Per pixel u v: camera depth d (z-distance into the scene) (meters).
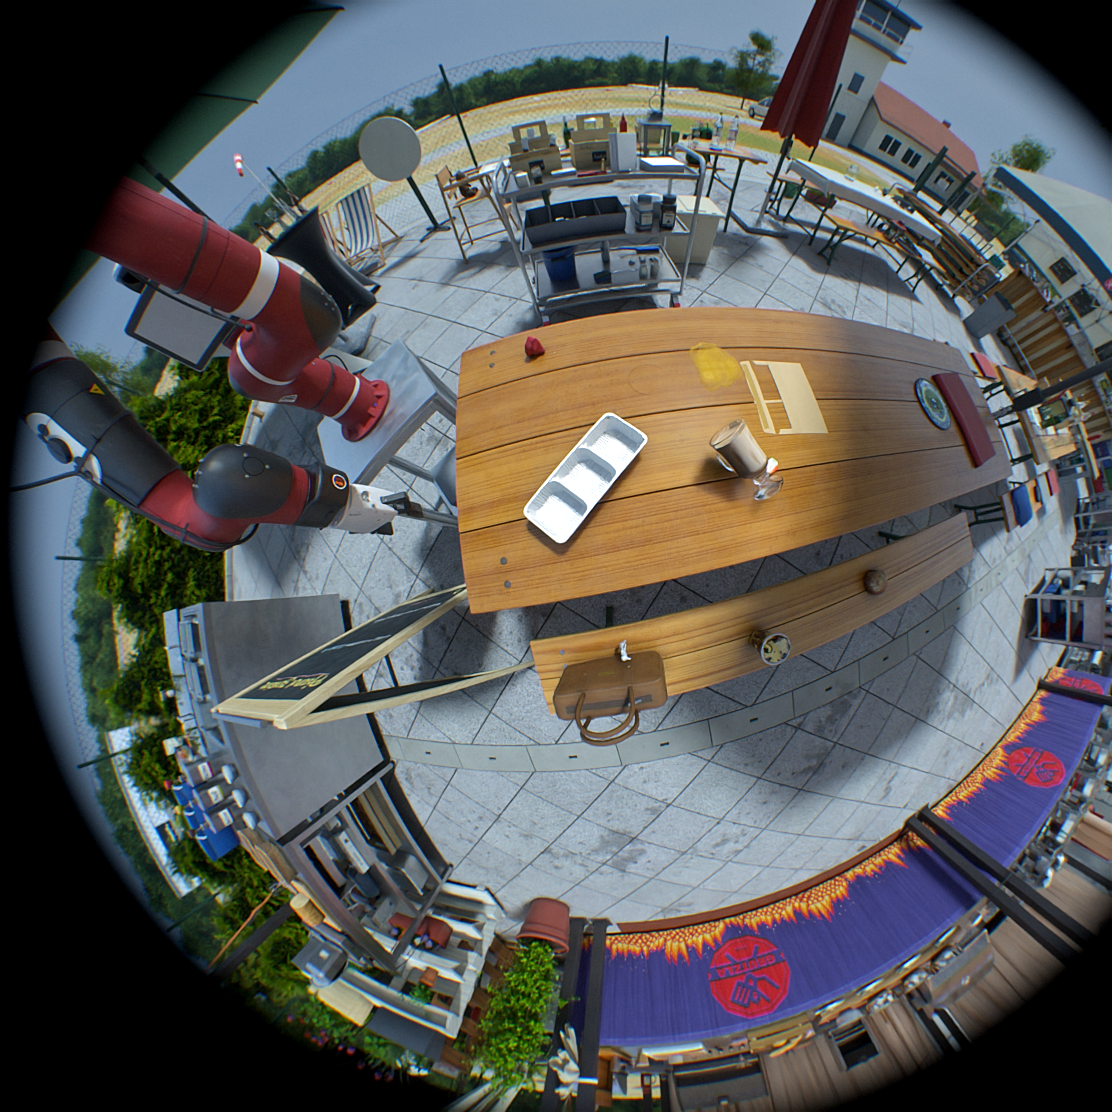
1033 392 0.413
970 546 0.779
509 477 0.493
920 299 1.688
